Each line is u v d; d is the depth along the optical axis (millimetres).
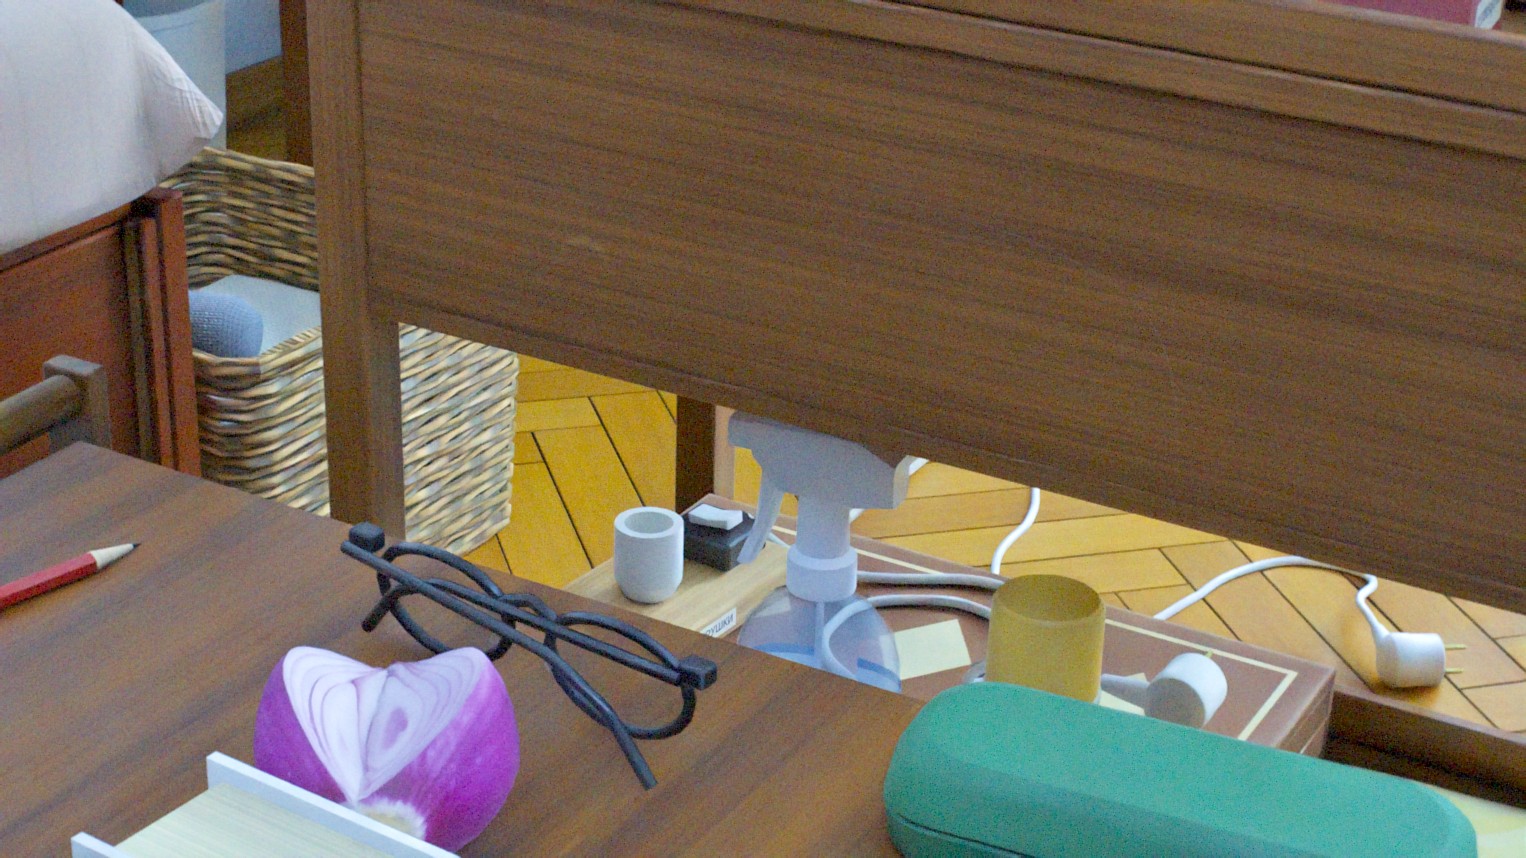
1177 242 1059
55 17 1381
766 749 766
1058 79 1060
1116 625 1514
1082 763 695
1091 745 704
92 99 1398
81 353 1468
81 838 362
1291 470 1069
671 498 2011
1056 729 711
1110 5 1032
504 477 1930
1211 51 1018
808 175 1138
